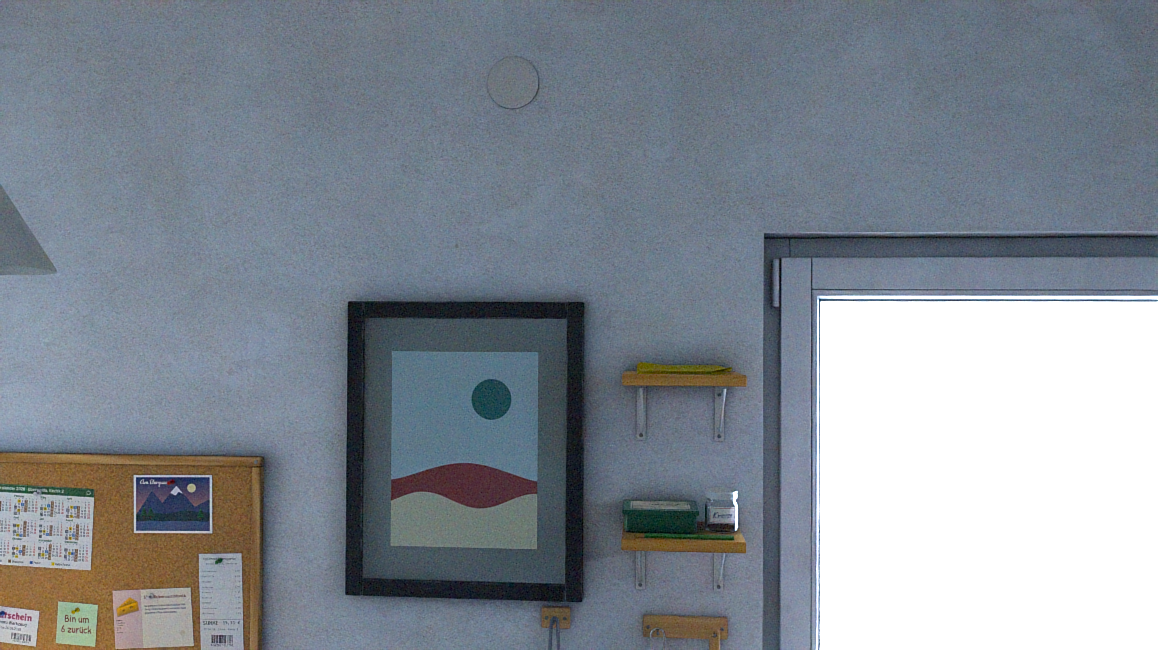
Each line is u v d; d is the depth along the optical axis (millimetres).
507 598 1491
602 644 1501
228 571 1545
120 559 1562
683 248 1499
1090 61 1449
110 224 1583
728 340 1491
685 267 1498
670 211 1502
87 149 1588
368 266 1543
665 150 1504
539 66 1523
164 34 1579
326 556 1542
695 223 1498
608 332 1508
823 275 1529
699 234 1497
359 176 1547
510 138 1526
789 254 1555
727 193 1494
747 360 1488
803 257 1533
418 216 1537
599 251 1511
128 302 1578
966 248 1529
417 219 1537
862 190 1476
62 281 1589
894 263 1519
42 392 1589
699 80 1501
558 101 1520
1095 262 1492
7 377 1595
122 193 1582
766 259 1557
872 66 1478
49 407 1588
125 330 1578
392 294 1539
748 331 1488
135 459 1557
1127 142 1443
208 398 1564
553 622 1459
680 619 1480
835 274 1527
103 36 1589
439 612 1525
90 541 1566
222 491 1548
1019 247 1522
